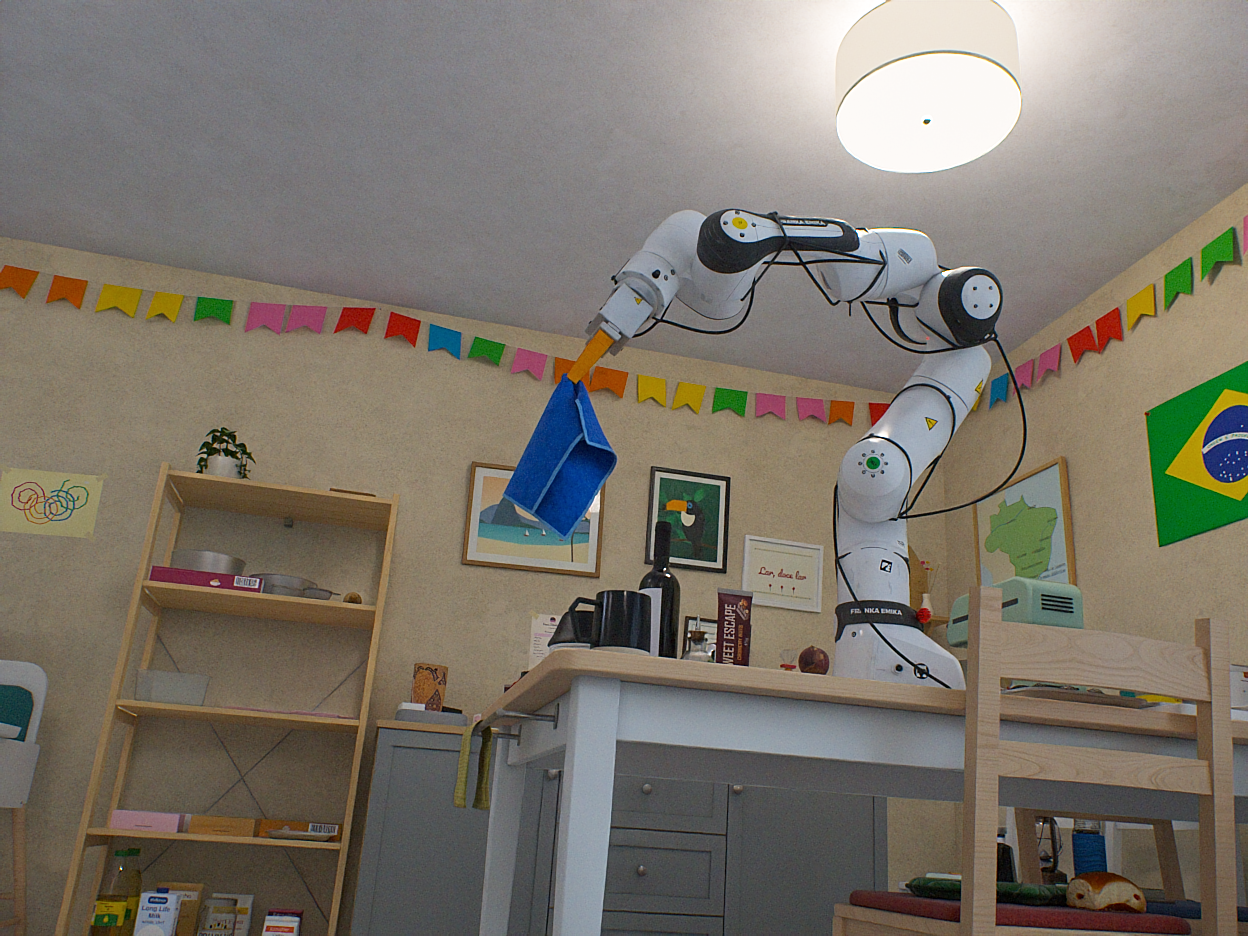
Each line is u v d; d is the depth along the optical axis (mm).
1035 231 3063
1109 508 3144
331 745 3272
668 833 3006
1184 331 2936
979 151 2371
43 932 2932
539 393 3814
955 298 1567
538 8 2359
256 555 3387
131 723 3057
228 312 3581
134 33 2523
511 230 3245
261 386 3559
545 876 2886
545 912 2858
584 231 3223
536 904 2858
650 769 2068
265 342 3609
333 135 2850
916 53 2099
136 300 3522
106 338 3474
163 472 3042
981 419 3932
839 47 2307
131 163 3038
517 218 3179
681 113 2668
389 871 2794
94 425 3380
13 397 3343
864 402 4162
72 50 2595
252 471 3465
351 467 3554
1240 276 2759
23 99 2791
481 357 3798
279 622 3343
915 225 3074
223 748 3191
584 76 2562
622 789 3016
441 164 2943
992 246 3153
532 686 1435
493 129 2780
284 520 3443
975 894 1278
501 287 3593
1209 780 1403
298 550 3426
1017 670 1350
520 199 3082
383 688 3363
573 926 1205
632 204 3068
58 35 2547
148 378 3470
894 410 1634
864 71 2172
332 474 3530
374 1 2372
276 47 2536
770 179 2908
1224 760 1409
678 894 2967
